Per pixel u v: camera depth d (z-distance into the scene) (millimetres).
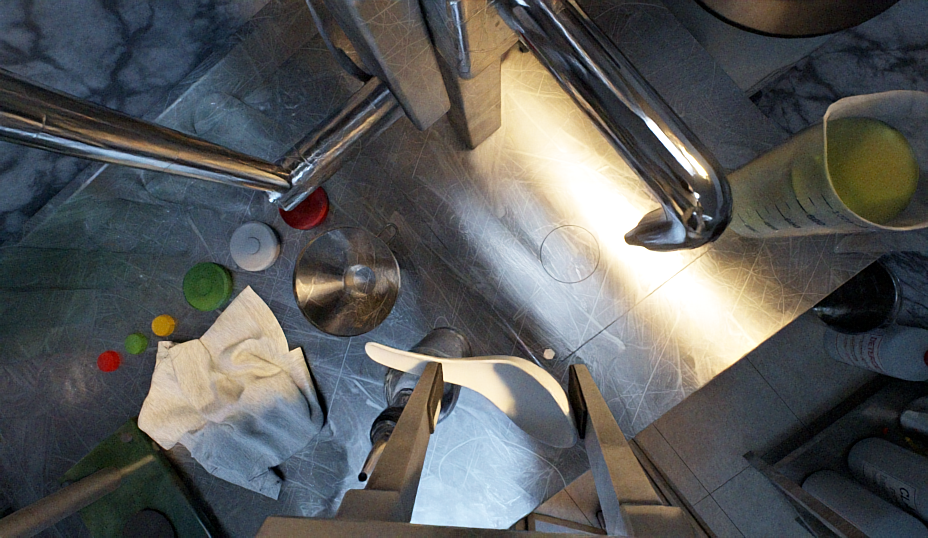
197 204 481
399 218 453
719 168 125
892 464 984
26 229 437
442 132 439
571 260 422
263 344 457
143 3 346
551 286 424
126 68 381
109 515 473
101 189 449
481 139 421
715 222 131
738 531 1243
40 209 436
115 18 341
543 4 130
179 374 444
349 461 455
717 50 540
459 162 437
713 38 524
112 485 462
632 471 120
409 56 171
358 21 137
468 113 338
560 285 423
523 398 192
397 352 192
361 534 90
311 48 468
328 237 406
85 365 493
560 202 424
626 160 139
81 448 492
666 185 129
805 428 1227
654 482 935
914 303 1042
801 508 1110
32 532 384
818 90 873
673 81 423
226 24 410
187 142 134
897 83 738
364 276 457
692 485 1259
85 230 484
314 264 414
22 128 86
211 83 430
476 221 434
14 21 300
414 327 449
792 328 1235
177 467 478
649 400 421
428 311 448
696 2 486
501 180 431
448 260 446
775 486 1122
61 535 493
